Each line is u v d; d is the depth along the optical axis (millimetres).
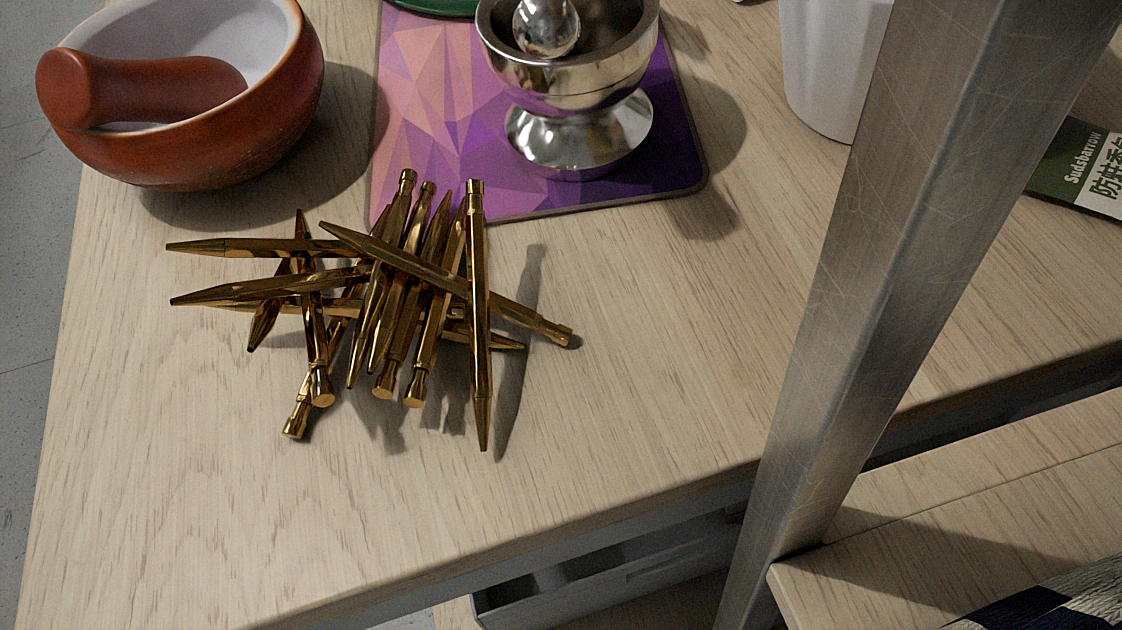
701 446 338
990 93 105
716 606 819
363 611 434
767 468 251
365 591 316
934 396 342
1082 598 223
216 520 339
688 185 429
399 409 364
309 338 340
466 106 490
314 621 325
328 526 332
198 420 371
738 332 371
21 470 1299
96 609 320
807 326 183
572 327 382
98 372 394
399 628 1085
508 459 343
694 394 353
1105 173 394
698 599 825
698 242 408
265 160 440
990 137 113
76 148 410
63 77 380
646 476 332
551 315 388
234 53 509
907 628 268
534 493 332
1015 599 253
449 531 325
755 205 419
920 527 289
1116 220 390
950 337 358
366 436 357
